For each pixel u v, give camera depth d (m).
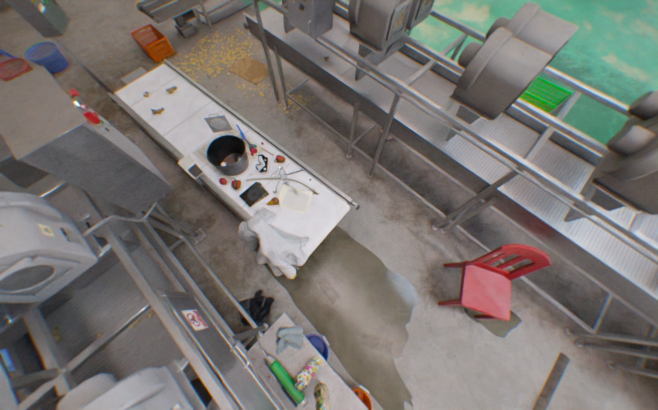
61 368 1.031
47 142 0.991
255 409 1.080
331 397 1.409
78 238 1.171
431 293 2.460
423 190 2.935
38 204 1.070
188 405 0.935
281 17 2.749
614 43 4.097
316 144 3.197
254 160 2.240
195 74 3.707
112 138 1.252
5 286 0.938
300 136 3.247
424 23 4.274
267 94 3.552
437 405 2.092
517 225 1.907
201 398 1.066
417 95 1.697
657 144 1.154
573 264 1.787
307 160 3.094
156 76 2.672
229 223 2.743
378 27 1.724
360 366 2.202
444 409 2.081
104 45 3.960
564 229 1.754
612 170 1.303
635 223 1.319
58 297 1.363
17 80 1.131
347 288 2.472
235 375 1.162
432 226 2.736
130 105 2.498
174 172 3.005
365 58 1.840
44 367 1.390
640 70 3.831
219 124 2.288
